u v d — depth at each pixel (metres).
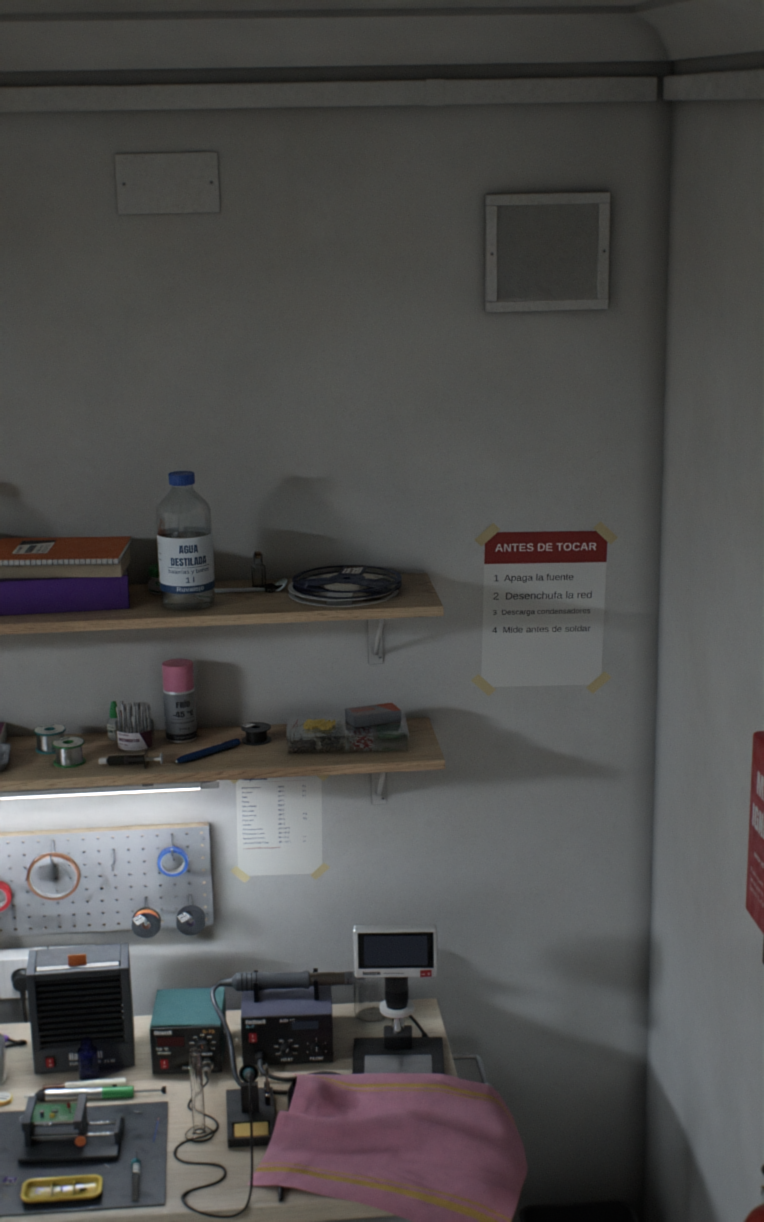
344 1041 3.116
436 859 3.256
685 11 2.567
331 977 3.066
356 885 3.256
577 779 3.236
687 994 3.083
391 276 2.947
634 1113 3.448
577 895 3.303
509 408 3.028
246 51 2.803
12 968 3.194
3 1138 2.835
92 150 2.846
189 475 2.842
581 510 3.092
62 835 3.151
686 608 2.968
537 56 2.854
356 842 3.231
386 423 3.016
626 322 3.005
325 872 3.243
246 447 3.006
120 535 3.029
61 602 2.883
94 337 2.930
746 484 2.600
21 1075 3.025
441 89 2.846
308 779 3.186
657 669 3.187
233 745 3.030
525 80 2.855
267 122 2.858
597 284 2.970
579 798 3.247
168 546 2.853
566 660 3.167
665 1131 3.293
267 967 3.286
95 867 3.175
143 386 2.961
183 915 3.148
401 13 2.749
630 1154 3.474
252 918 3.255
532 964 3.335
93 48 2.776
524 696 3.181
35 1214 2.643
